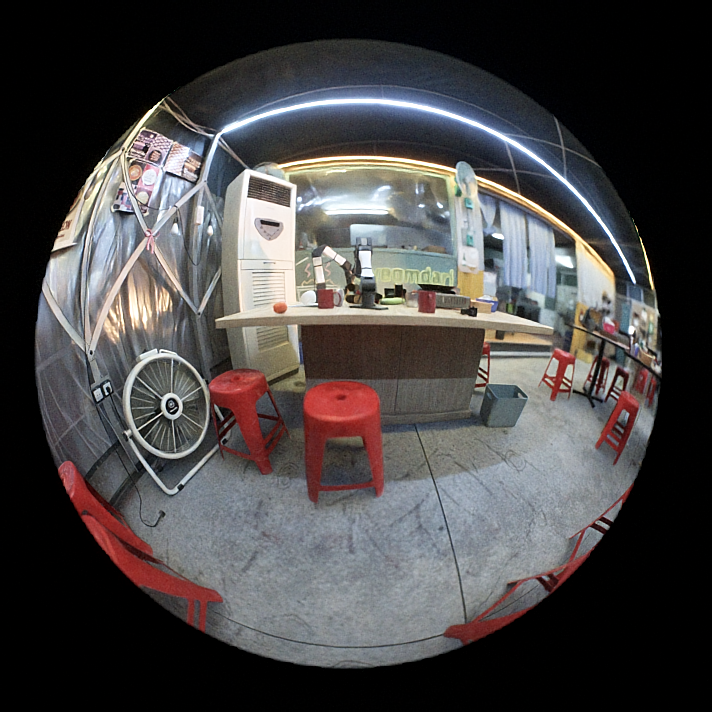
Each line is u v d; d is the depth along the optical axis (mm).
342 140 1465
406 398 1206
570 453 579
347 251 2110
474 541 413
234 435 1087
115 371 1096
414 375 1154
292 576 350
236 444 1012
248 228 1232
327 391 779
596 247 1248
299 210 3210
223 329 3944
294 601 241
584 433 641
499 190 1576
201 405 947
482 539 406
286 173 1764
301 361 2291
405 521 594
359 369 1158
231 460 882
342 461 957
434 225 3842
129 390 468
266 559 401
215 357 2317
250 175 1050
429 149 1500
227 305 1489
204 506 554
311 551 470
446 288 1120
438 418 1223
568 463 523
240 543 439
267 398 1560
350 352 1127
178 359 781
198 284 2945
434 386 1172
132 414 491
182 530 376
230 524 513
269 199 1383
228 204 1189
